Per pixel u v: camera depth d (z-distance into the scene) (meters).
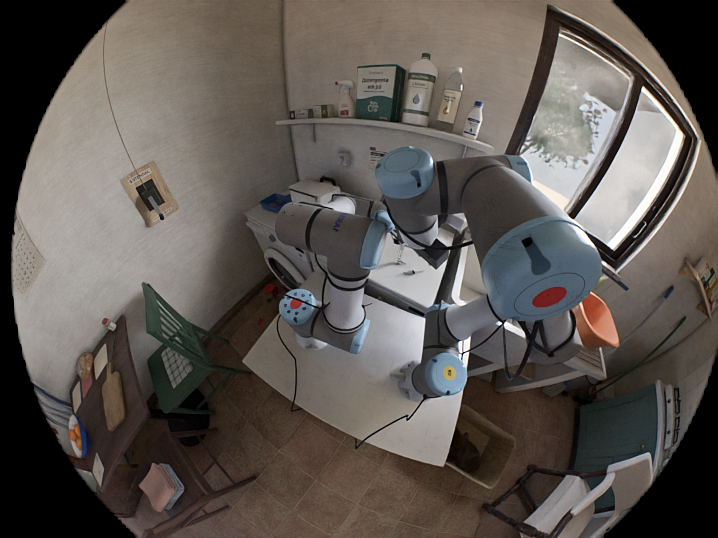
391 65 0.424
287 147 1.097
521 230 0.060
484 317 0.274
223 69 0.432
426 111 0.508
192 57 0.267
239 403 0.831
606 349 0.636
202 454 0.504
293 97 0.833
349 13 0.363
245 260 1.224
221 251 0.998
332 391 0.402
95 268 0.265
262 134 0.874
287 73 0.713
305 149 1.103
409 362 0.453
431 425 0.347
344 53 0.540
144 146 0.337
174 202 0.596
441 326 0.349
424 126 0.562
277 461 0.630
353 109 0.665
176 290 0.755
